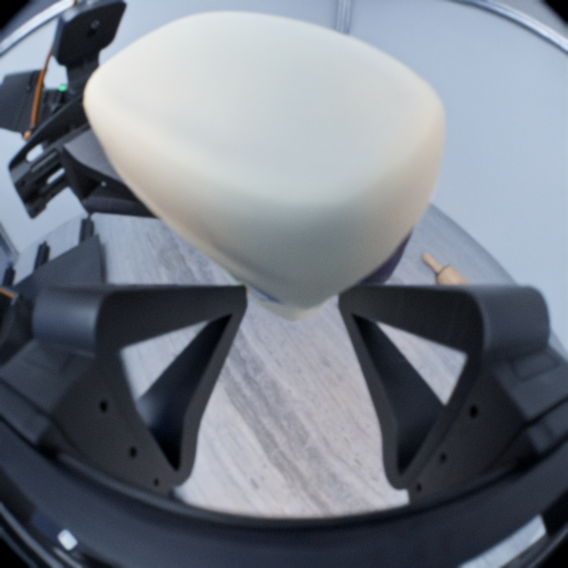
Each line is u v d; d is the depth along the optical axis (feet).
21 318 0.698
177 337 1.107
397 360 0.222
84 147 0.279
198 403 0.199
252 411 0.931
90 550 0.277
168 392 0.194
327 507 0.688
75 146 0.269
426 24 0.944
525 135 0.908
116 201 0.363
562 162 0.723
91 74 0.296
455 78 1.125
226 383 0.996
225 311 0.266
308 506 0.692
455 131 1.415
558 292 1.078
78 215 1.695
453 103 1.284
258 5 1.130
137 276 1.312
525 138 0.921
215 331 0.264
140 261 1.382
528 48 0.388
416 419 0.167
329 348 1.118
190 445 0.176
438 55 1.096
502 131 1.063
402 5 0.935
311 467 0.797
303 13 1.325
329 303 1.267
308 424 0.907
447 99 1.306
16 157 0.229
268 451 0.833
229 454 0.813
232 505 0.679
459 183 1.623
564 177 0.759
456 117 1.336
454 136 1.448
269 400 0.963
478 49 0.776
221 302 0.254
